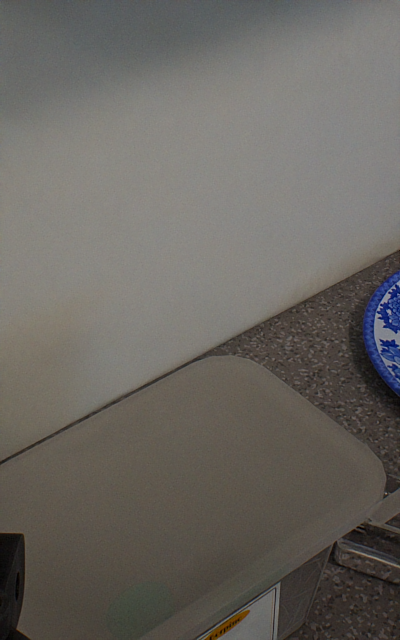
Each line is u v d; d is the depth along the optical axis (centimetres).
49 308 74.7
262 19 75.9
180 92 74.0
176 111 74.5
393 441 79.2
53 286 74.1
